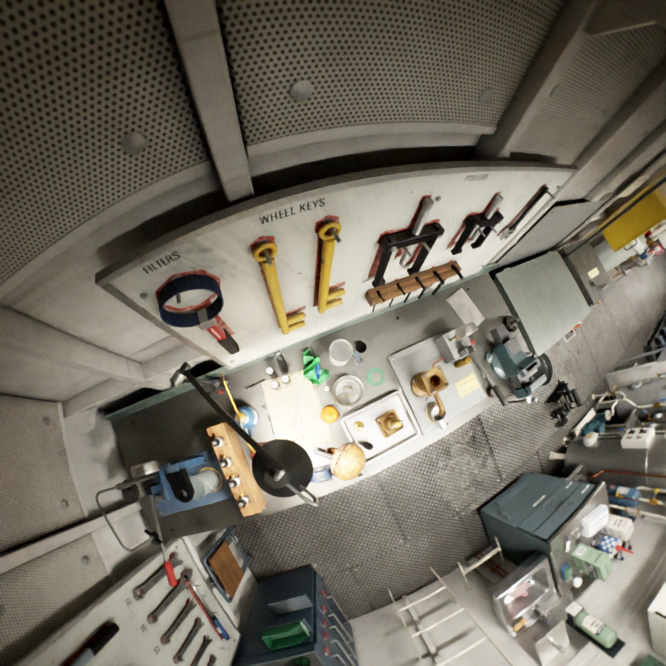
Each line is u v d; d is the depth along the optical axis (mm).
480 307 1226
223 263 395
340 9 143
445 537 1657
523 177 454
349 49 192
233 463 852
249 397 1037
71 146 152
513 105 309
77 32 74
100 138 167
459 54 213
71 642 227
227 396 1031
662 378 1333
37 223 191
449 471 1824
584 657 406
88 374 642
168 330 488
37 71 78
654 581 470
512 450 1887
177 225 385
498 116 341
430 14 156
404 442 1001
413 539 1650
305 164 390
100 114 145
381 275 629
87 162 180
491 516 1488
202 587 835
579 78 243
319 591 1223
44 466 489
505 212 609
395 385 1090
